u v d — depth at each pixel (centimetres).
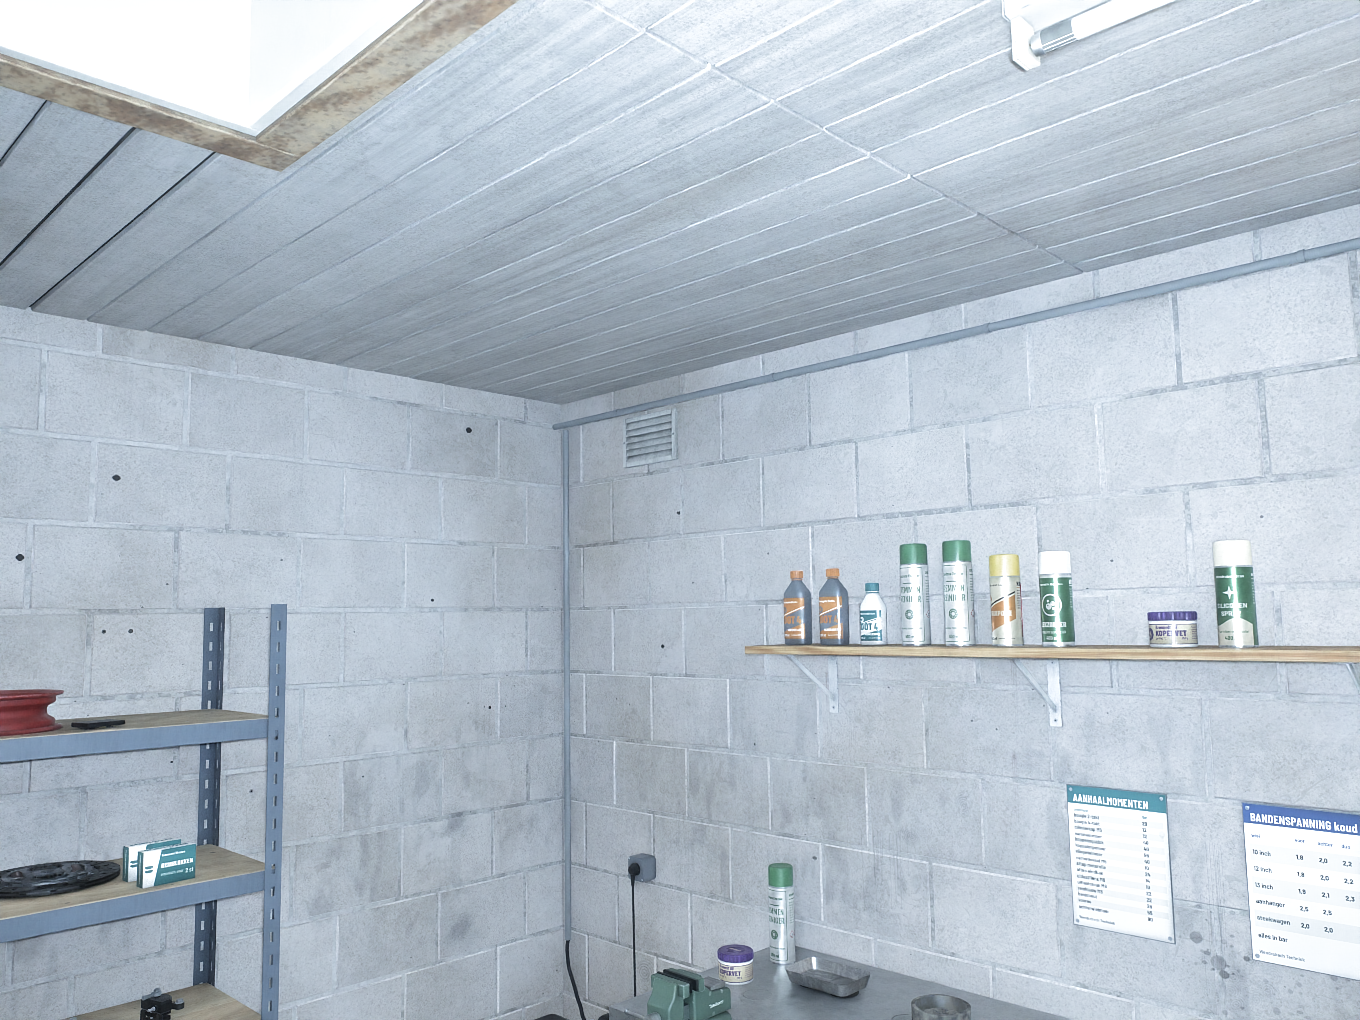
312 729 283.2
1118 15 113.2
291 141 154.7
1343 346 192.1
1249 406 202.8
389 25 126.9
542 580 344.5
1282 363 199.1
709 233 200.3
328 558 290.7
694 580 306.5
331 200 181.7
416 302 240.4
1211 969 201.5
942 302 246.8
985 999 231.8
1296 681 194.2
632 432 328.5
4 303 236.2
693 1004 215.6
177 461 263.5
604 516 337.1
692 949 299.0
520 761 332.1
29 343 242.1
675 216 191.8
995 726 236.3
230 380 274.9
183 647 260.8
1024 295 237.7
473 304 242.6
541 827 336.0
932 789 246.7
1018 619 220.3
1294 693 194.5
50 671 239.2
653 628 317.6
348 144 160.7
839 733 266.7
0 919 195.3
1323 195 186.9
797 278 227.6
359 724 293.3
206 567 266.5
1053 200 187.2
